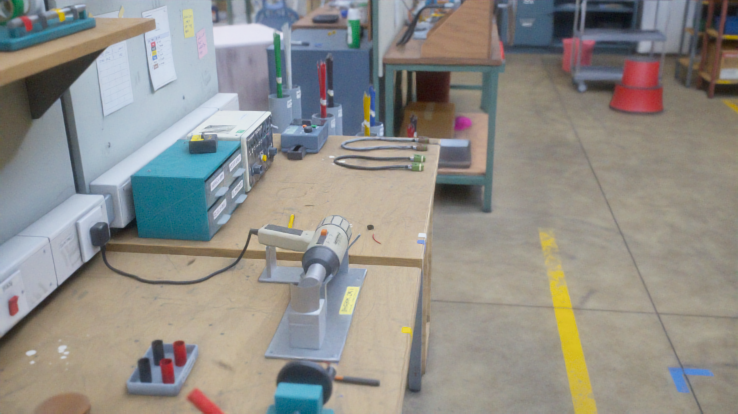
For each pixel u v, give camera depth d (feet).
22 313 3.952
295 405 3.166
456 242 12.214
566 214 13.314
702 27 22.450
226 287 4.535
